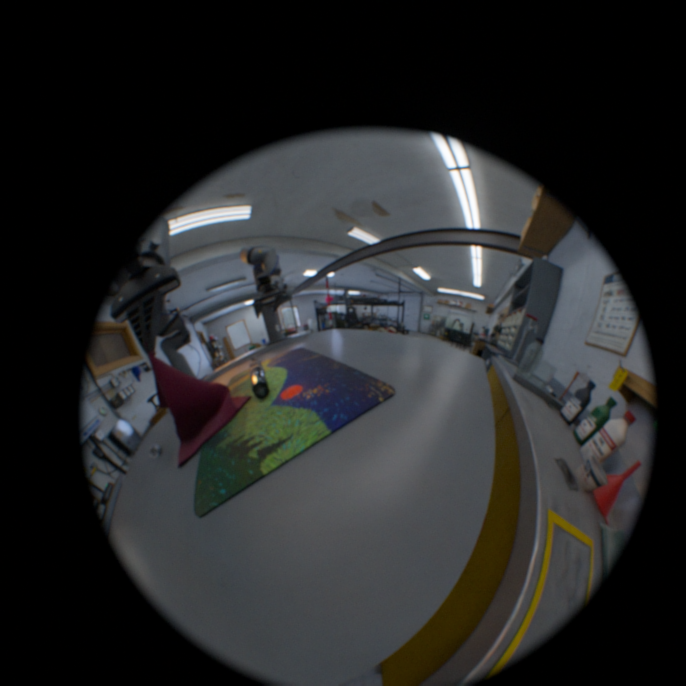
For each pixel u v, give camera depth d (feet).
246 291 6.895
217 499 0.184
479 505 0.216
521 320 1.458
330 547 0.180
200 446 0.306
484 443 0.360
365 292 21.000
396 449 0.372
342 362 0.901
